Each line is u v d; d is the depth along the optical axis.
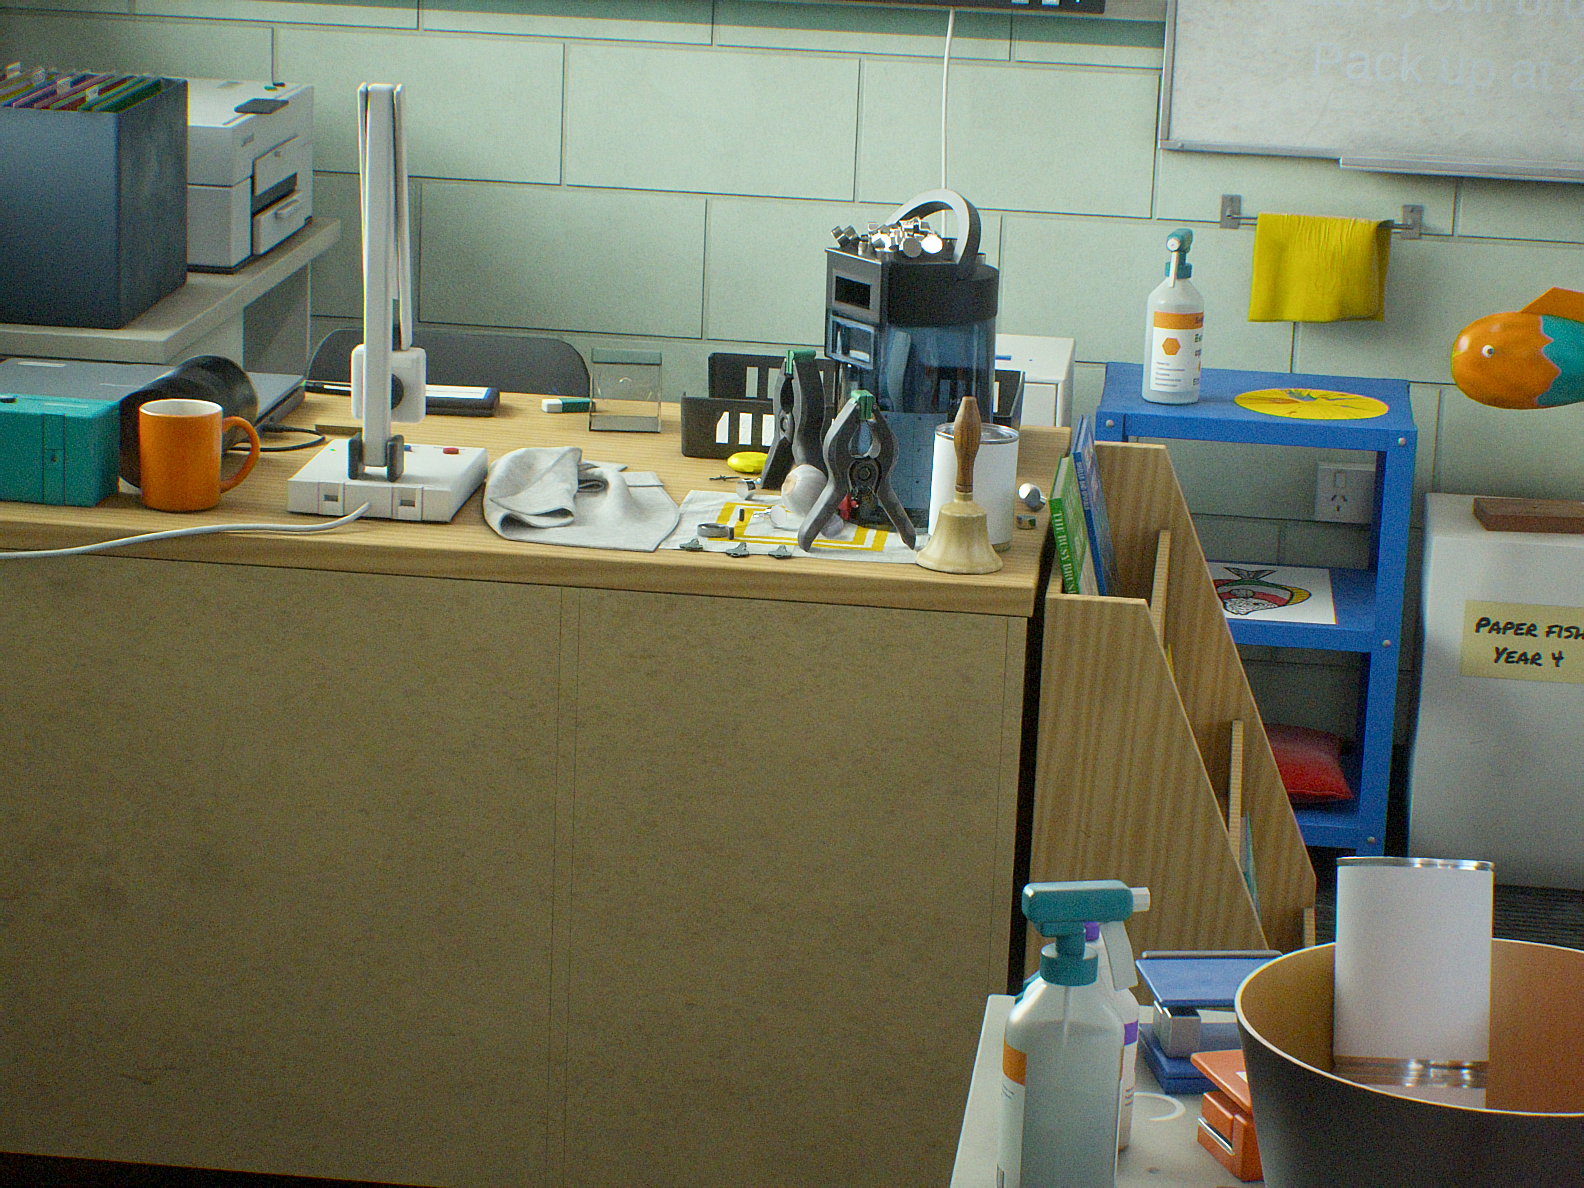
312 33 5.567
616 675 3.858
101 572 3.890
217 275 5.101
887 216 5.539
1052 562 4.326
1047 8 5.374
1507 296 5.472
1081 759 3.832
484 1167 3.992
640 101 5.539
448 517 3.933
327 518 3.943
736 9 5.495
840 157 5.527
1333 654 5.615
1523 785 5.327
